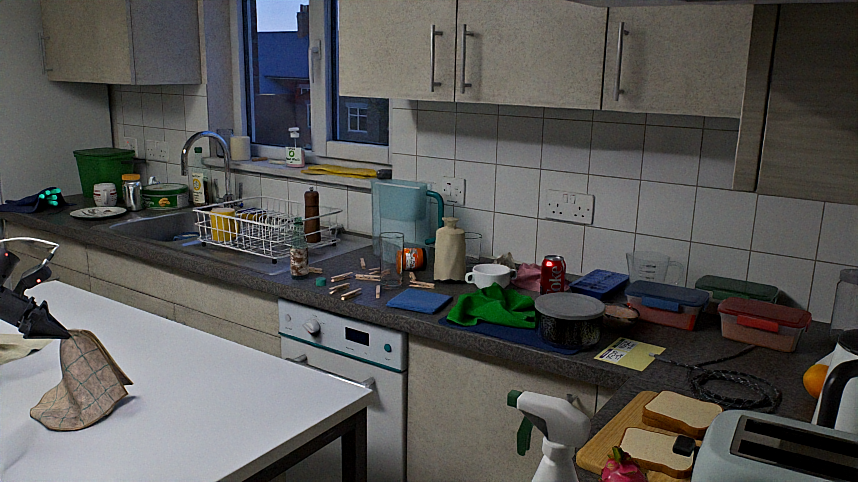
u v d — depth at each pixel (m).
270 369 1.649
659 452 1.070
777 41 0.550
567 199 2.041
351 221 2.542
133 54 2.599
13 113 2.883
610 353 1.507
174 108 2.989
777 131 0.562
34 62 2.921
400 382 1.794
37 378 1.575
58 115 3.039
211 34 2.830
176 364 1.665
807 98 0.545
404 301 1.774
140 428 1.373
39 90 2.956
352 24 1.976
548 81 1.679
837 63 0.530
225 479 1.225
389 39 1.915
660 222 1.910
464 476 1.750
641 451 1.072
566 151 2.024
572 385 1.529
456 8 1.783
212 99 2.883
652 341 1.581
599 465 1.057
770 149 0.567
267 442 1.334
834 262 1.688
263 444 1.326
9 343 1.703
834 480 0.718
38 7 2.900
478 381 1.670
